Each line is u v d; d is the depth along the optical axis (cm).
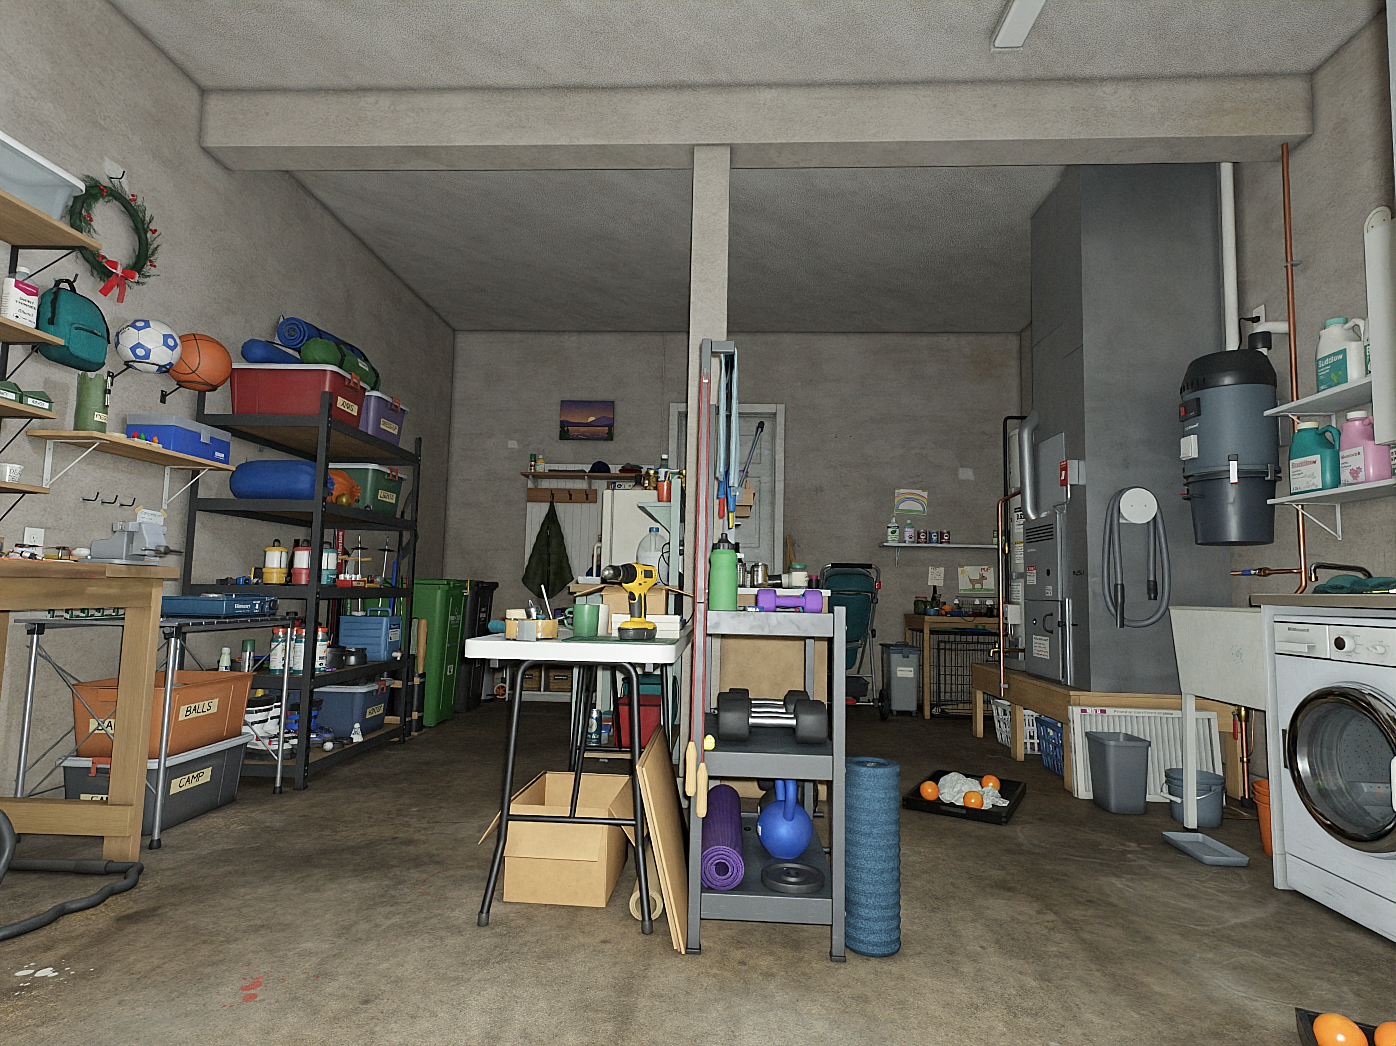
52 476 266.8
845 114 321.9
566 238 470.5
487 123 330.3
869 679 601.1
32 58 257.5
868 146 324.2
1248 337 322.6
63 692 272.9
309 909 201.2
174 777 263.7
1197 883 235.3
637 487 421.2
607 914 201.7
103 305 286.9
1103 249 362.2
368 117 333.5
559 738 436.0
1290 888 232.7
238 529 366.7
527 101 330.1
